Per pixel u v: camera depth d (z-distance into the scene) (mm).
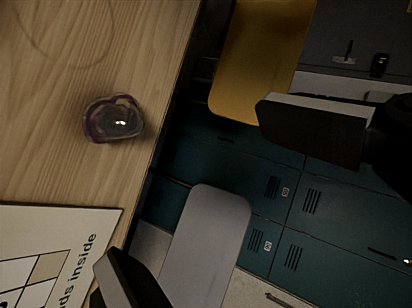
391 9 1498
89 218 172
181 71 1562
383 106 57
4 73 103
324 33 1635
